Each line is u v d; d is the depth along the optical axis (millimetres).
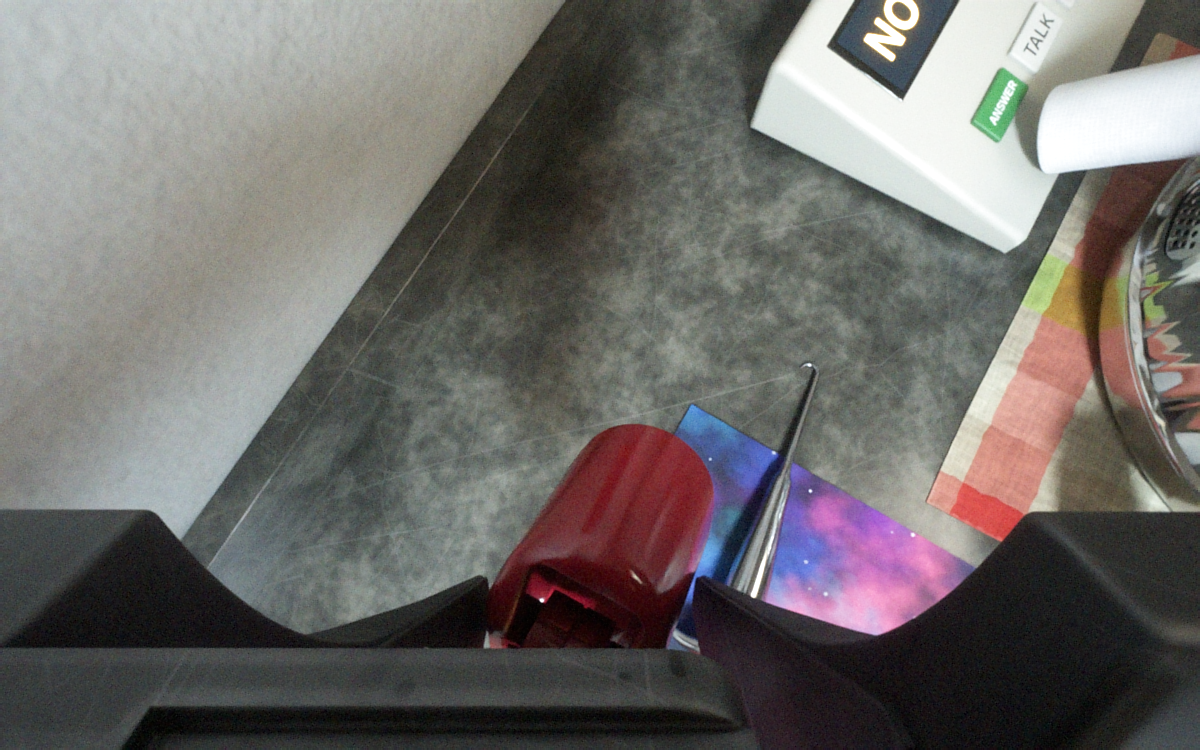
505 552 305
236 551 263
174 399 209
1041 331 319
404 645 86
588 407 319
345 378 268
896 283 328
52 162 137
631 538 112
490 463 315
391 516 311
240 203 190
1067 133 282
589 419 318
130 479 210
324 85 195
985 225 311
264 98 178
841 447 310
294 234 219
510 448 316
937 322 323
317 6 177
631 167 348
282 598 304
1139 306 286
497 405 321
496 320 331
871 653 61
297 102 189
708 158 347
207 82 160
